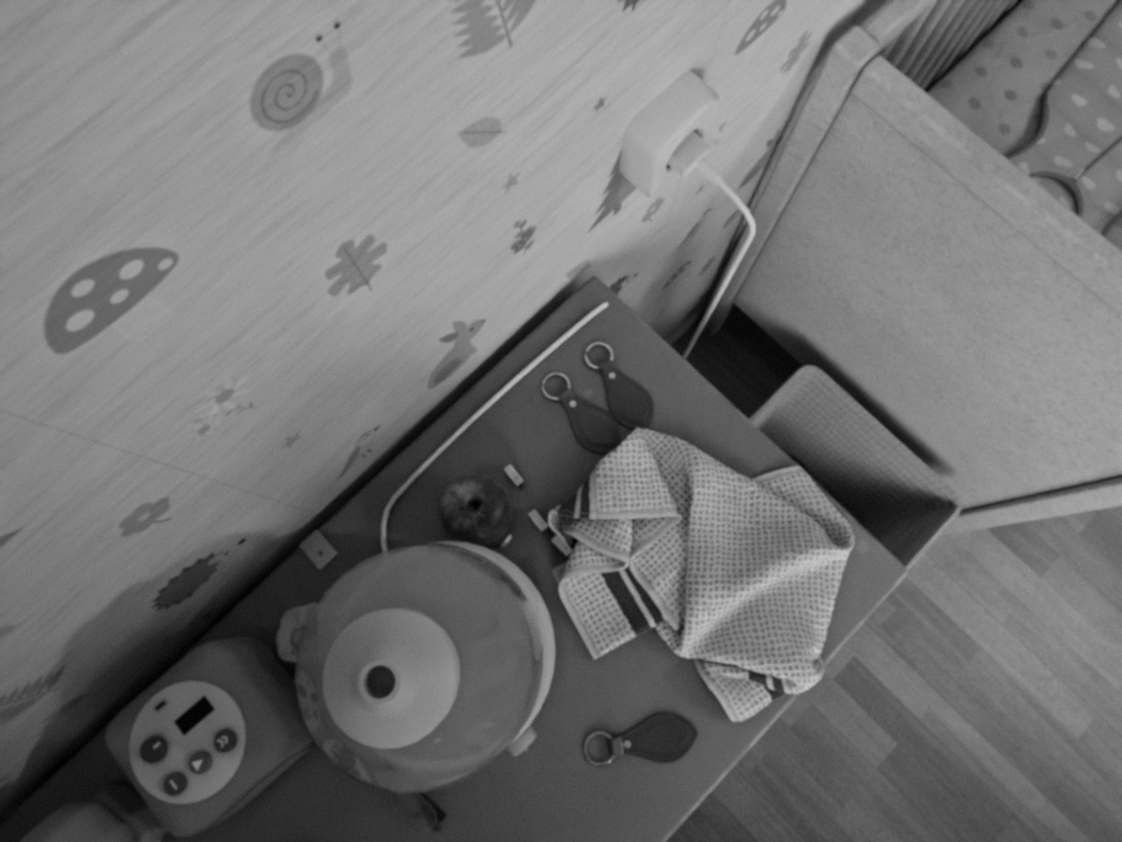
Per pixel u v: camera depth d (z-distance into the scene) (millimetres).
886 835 1440
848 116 881
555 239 677
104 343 347
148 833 642
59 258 293
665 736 687
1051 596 1536
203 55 275
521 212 581
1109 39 1363
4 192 256
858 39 806
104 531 470
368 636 438
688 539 709
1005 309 916
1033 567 1549
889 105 815
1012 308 905
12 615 462
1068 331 864
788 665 665
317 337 489
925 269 973
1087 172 1304
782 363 1646
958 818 1446
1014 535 1563
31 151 253
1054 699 1493
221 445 500
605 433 749
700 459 720
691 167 634
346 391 585
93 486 425
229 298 391
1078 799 1453
